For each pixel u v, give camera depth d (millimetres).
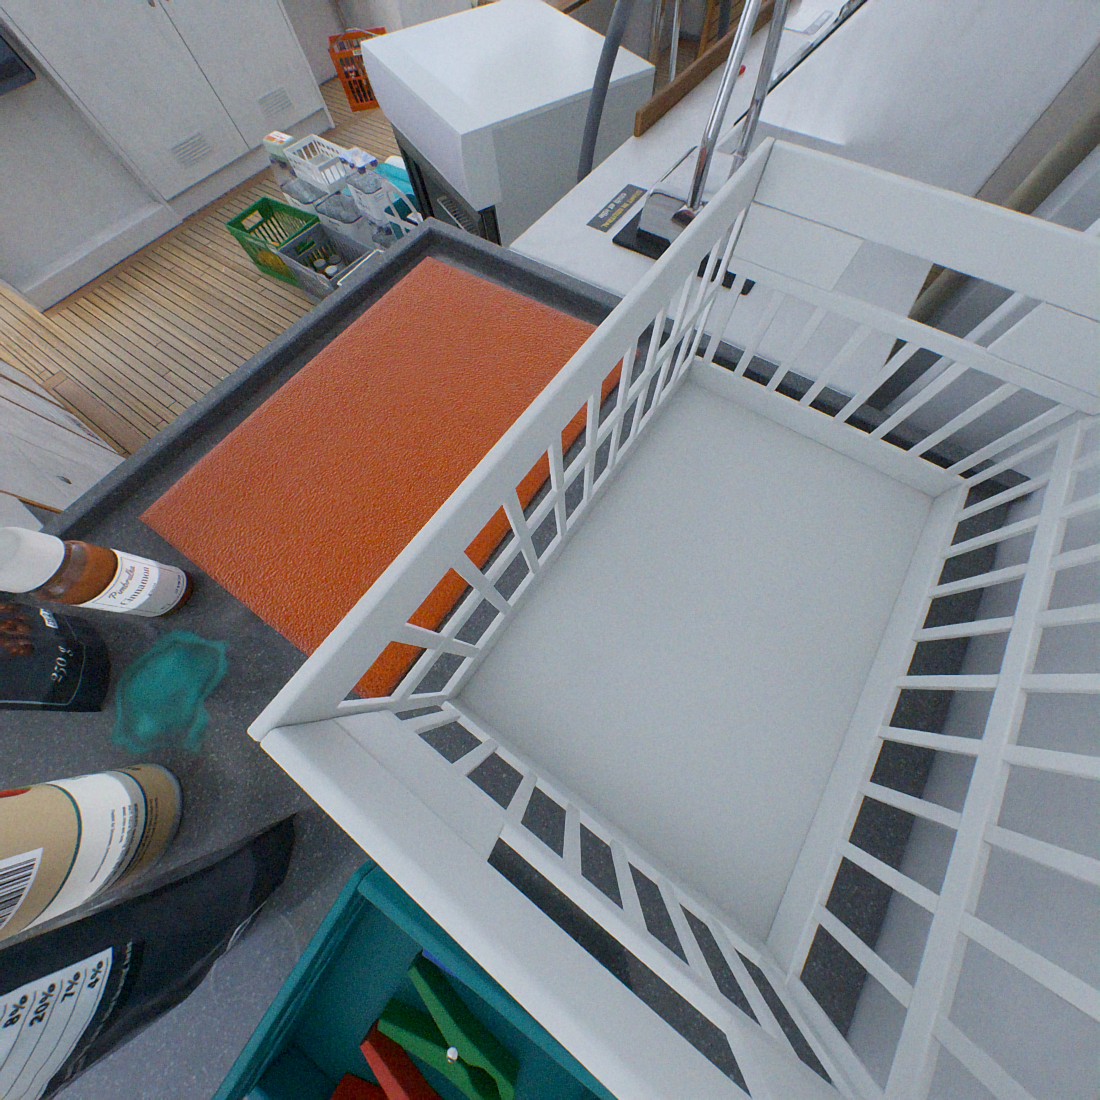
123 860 207
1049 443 222
